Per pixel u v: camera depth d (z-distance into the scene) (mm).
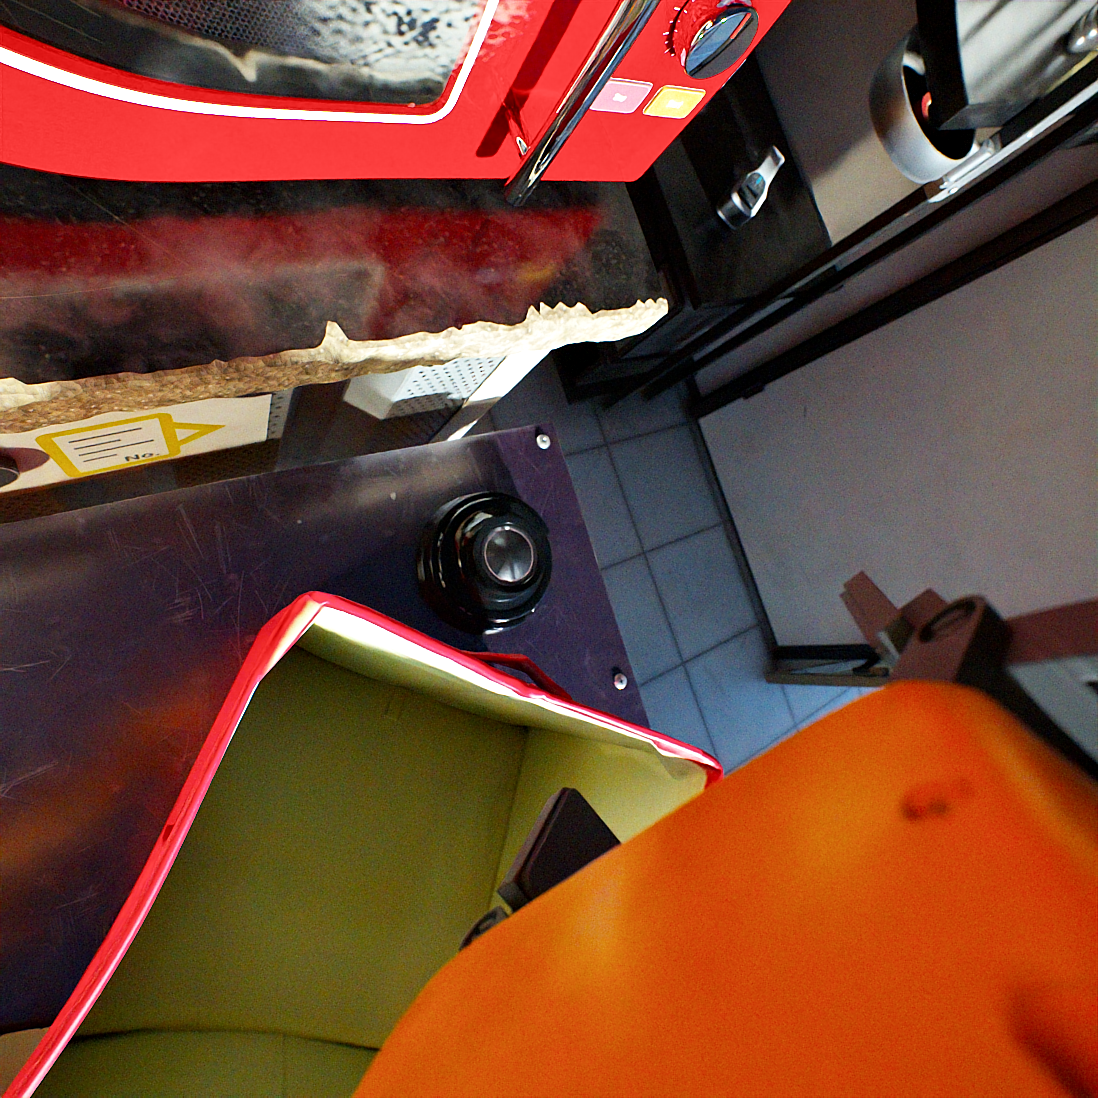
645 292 466
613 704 662
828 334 1396
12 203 289
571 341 467
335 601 277
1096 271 1002
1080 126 889
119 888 442
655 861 71
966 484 1236
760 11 326
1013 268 1072
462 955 97
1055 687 74
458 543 573
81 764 444
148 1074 368
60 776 438
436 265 387
